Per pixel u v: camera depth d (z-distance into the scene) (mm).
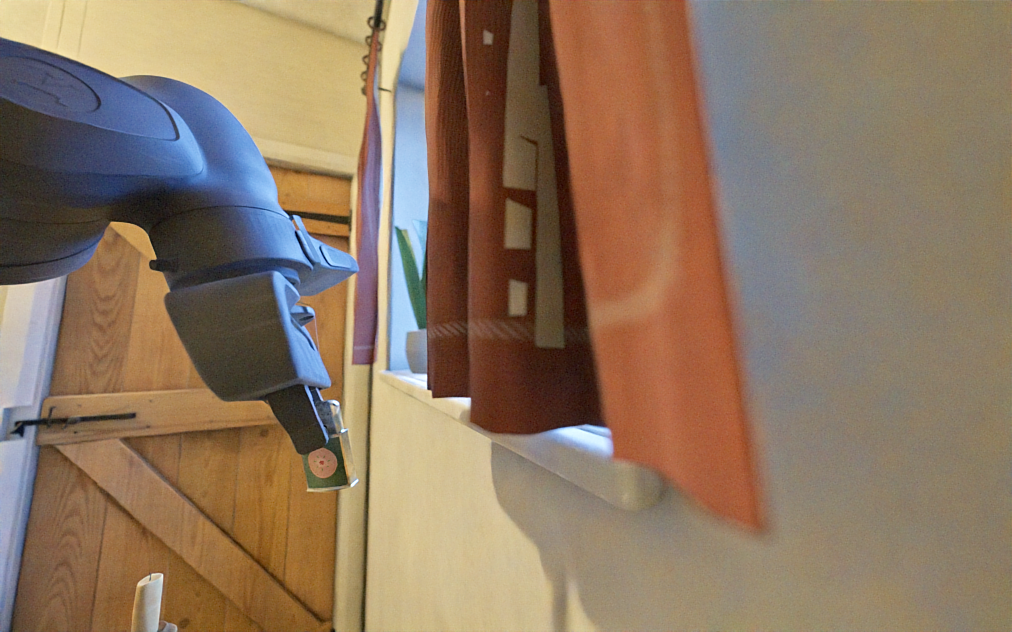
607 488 162
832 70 118
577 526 223
